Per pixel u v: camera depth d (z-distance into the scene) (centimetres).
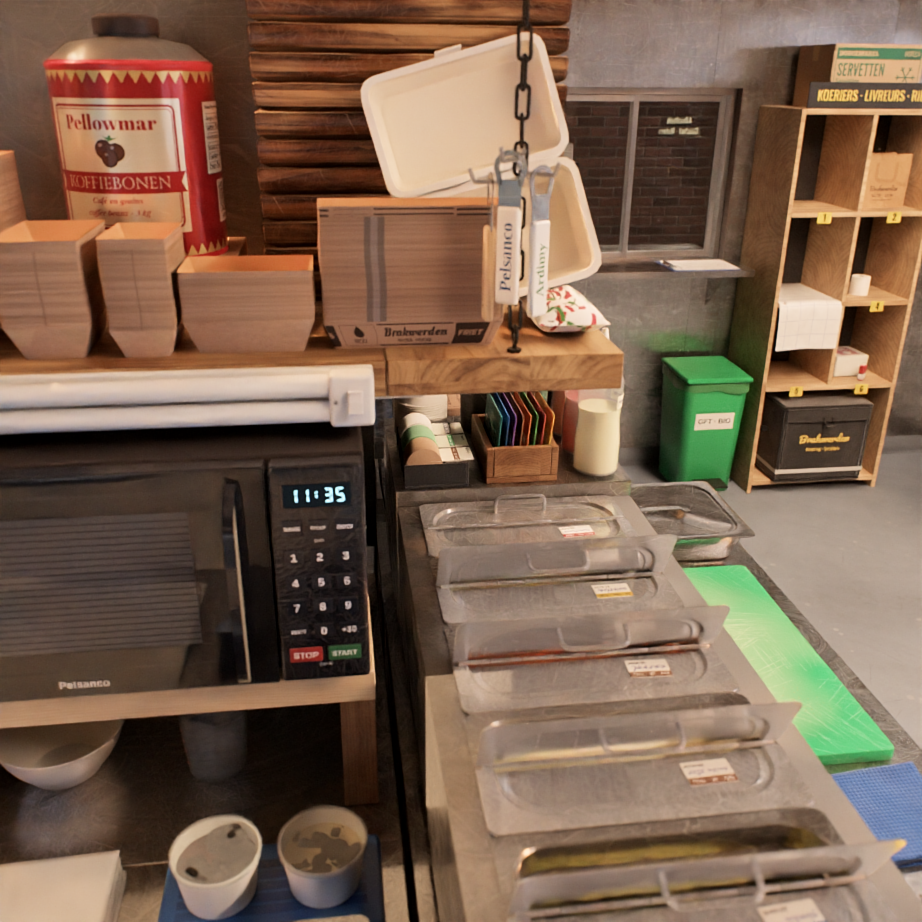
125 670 104.7
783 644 153.2
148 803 121.4
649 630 109.0
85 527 97.2
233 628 98.3
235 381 100.0
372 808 121.0
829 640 315.7
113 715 110.3
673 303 426.9
